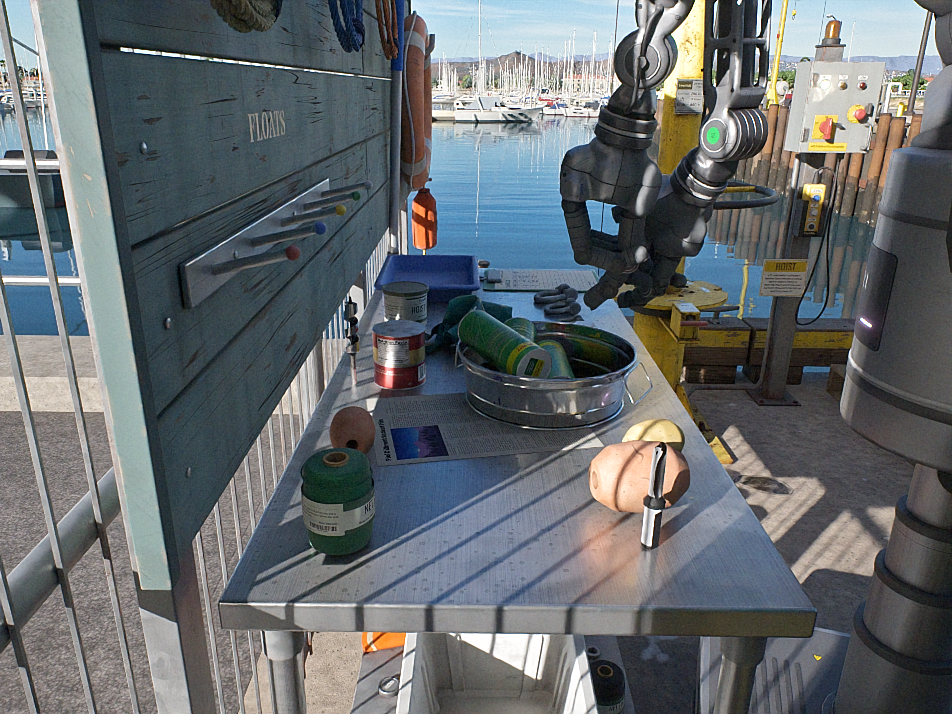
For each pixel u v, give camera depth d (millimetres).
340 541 804
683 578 789
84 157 522
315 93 1247
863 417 1080
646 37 936
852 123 2866
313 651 1888
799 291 3253
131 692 815
